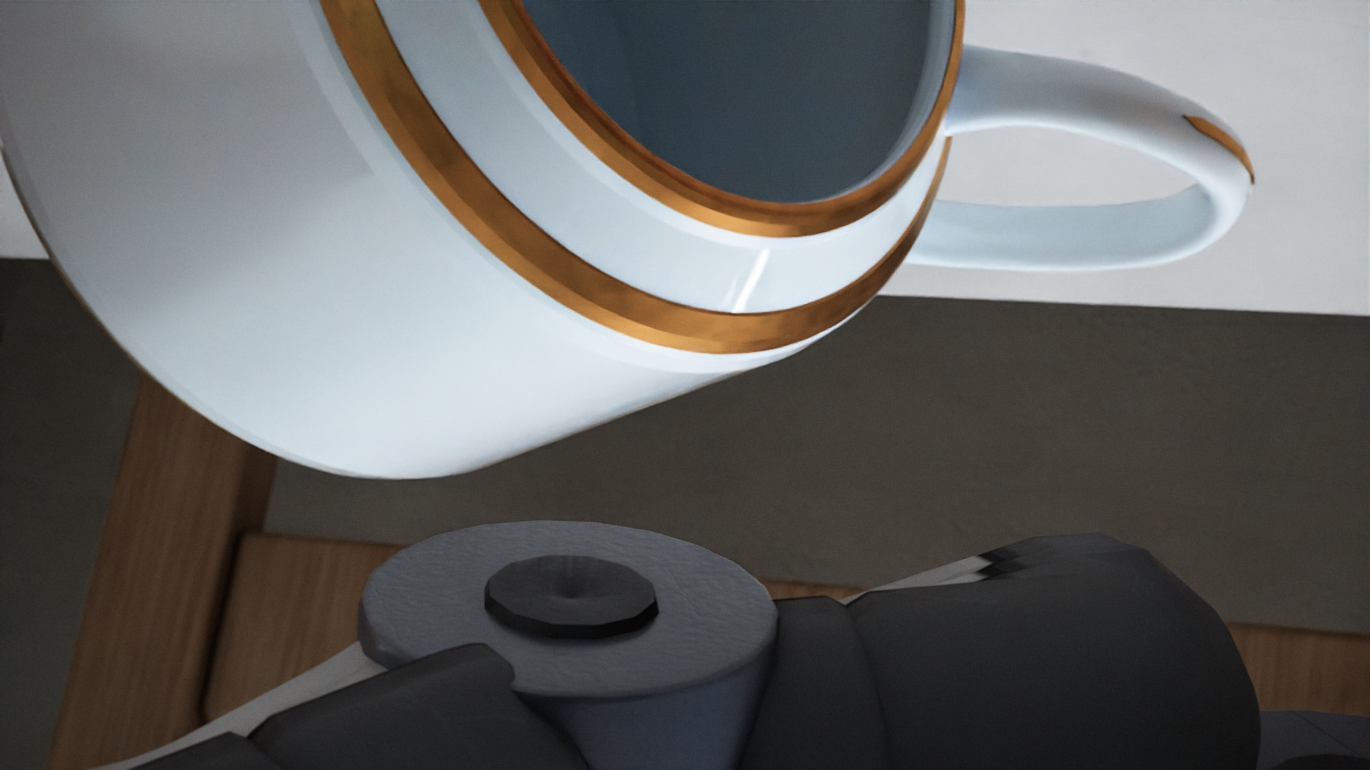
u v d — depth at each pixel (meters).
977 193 0.422
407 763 0.116
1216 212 0.332
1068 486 0.948
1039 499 0.948
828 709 0.127
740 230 0.293
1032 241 0.346
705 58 0.358
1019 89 0.321
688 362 0.299
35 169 0.308
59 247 0.311
